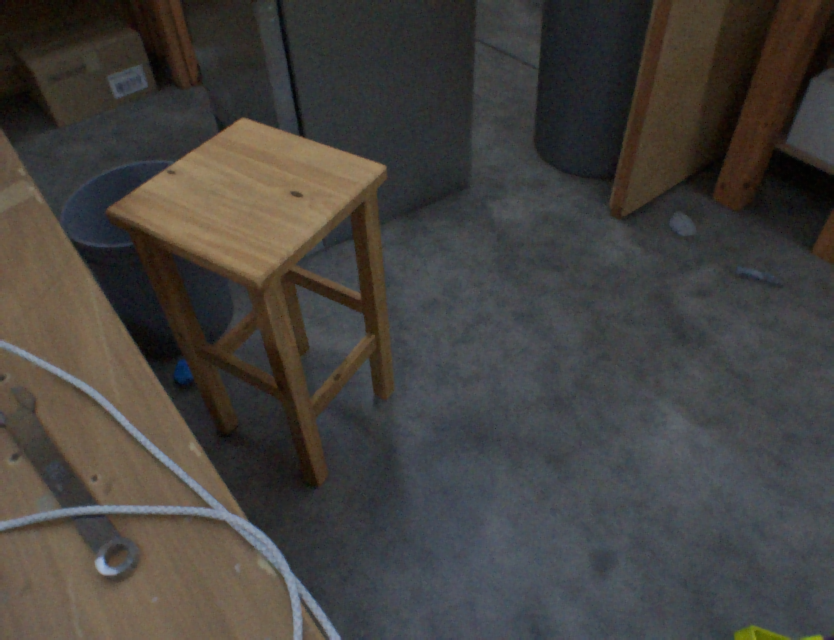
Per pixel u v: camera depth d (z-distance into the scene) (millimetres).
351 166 1055
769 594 1147
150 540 349
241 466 1361
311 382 1508
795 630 1105
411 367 1530
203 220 966
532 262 1774
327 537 1248
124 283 1380
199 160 1079
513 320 1626
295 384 1085
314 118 1564
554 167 2085
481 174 2071
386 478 1331
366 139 1689
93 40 2337
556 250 1806
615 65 1754
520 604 1152
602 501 1283
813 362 1507
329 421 1431
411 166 1834
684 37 1534
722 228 1851
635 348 1552
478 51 2680
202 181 1037
